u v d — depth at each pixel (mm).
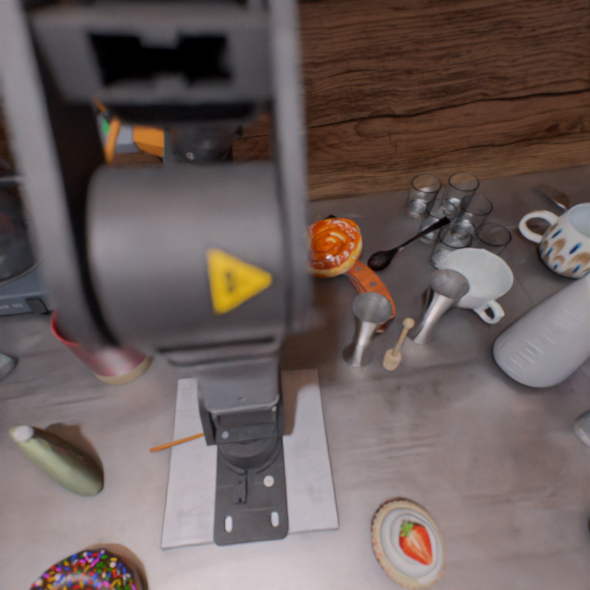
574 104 704
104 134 433
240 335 146
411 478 479
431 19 558
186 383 526
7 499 467
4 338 580
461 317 609
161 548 427
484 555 441
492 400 536
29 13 119
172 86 129
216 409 337
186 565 431
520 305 623
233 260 125
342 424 513
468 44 592
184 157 440
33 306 578
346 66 582
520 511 465
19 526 453
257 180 132
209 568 430
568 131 744
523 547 447
